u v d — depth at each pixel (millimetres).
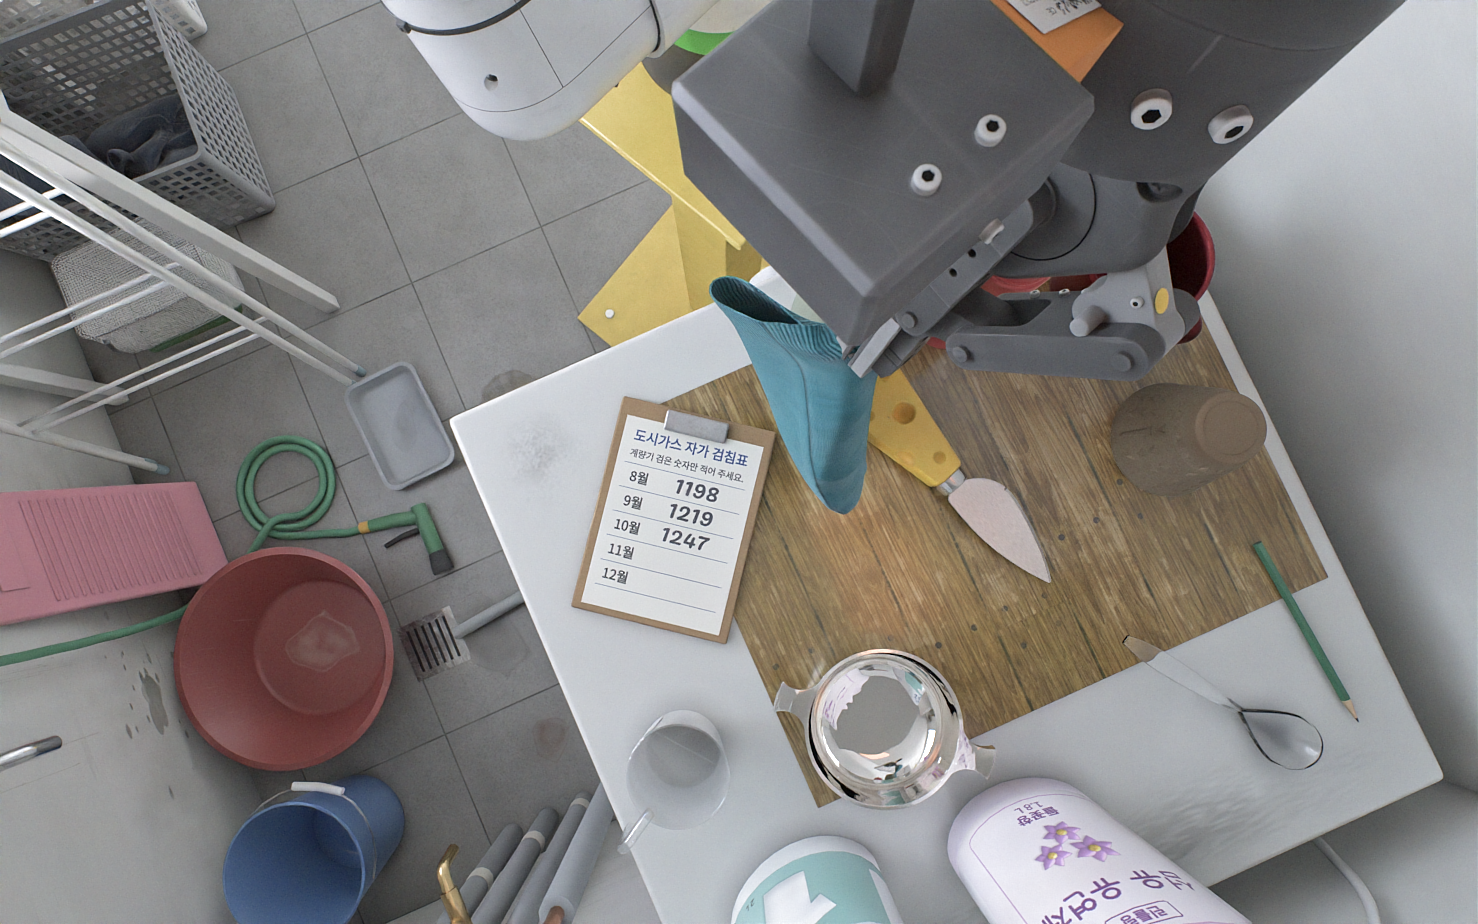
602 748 593
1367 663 596
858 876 517
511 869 1288
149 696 1411
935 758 571
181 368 1313
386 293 1628
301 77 1654
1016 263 191
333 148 1645
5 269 1511
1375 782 591
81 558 1322
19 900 1055
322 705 1577
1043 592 598
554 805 1569
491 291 1628
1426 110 466
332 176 1642
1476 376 505
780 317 315
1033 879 459
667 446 600
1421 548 602
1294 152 562
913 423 581
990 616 597
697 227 1098
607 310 1603
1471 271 480
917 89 103
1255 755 592
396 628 1589
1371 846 643
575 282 1629
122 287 1124
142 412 1614
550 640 597
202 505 1590
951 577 599
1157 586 598
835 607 598
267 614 1587
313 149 1645
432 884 1560
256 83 1653
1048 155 105
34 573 1248
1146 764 592
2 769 950
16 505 1266
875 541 600
